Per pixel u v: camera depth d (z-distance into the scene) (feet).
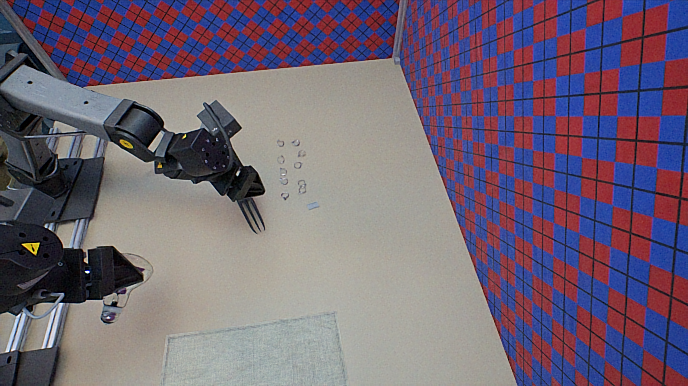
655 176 1.290
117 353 2.522
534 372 2.224
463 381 2.460
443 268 2.887
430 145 3.539
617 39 1.371
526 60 1.920
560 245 1.839
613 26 1.381
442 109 3.129
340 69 4.145
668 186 1.248
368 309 2.707
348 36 3.944
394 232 3.051
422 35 3.377
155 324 2.629
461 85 2.712
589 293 1.682
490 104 2.337
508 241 2.331
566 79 1.655
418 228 3.074
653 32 1.232
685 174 1.187
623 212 1.442
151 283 2.789
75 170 3.197
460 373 2.485
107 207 3.141
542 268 2.012
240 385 2.425
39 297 1.509
